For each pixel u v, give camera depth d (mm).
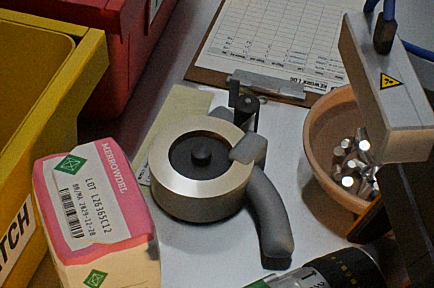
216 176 725
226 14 985
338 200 704
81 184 502
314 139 767
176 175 714
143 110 854
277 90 857
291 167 795
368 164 766
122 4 649
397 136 292
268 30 962
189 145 754
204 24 976
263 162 769
